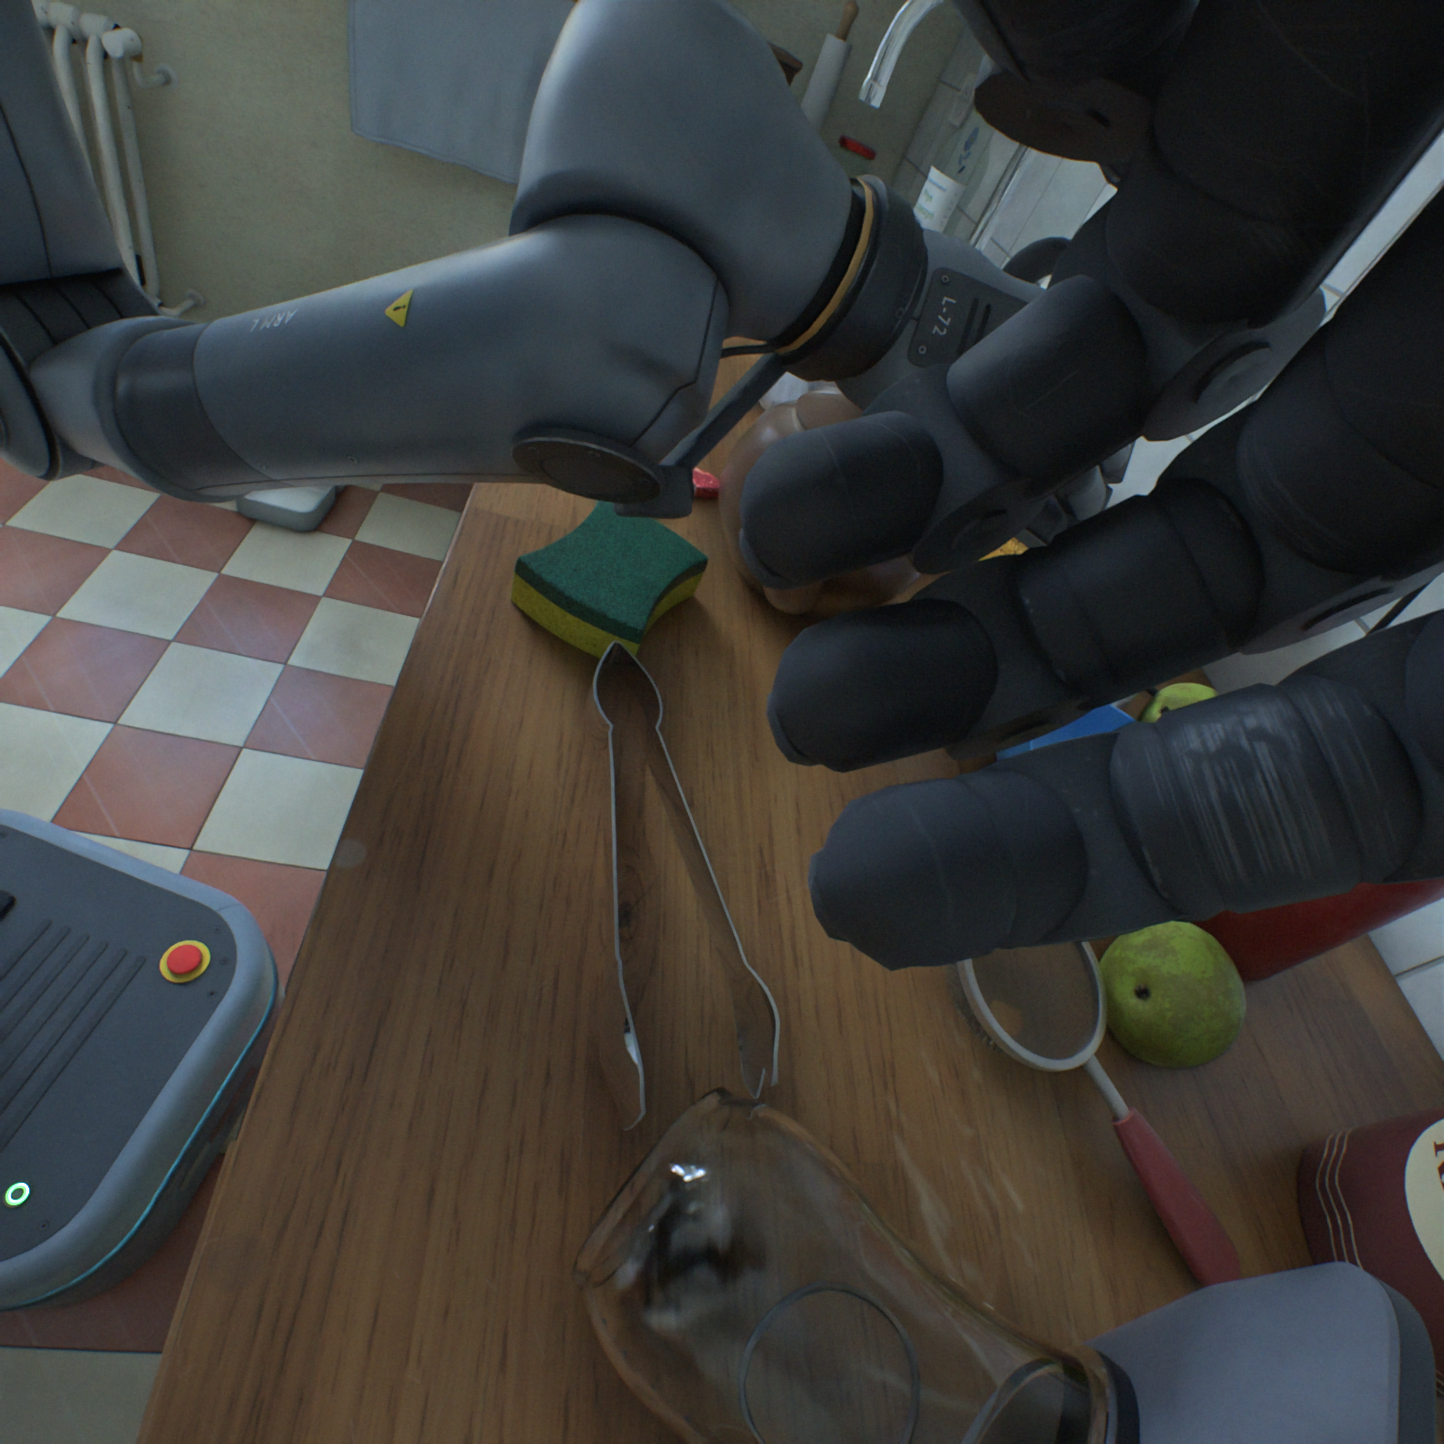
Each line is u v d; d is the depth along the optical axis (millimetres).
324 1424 151
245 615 1339
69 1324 682
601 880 269
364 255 1623
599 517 370
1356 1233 255
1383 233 497
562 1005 234
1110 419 62
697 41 168
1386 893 290
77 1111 623
